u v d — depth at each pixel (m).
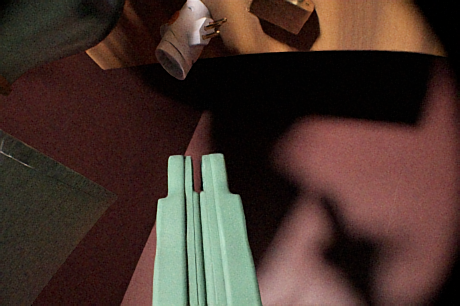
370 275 0.404
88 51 0.385
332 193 0.498
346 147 0.526
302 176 0.542
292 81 0.672
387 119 0.510
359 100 0.560
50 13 0.128
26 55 0.136
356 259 0.426
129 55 0.358
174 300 0.067
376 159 0.486
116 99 0.488
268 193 0.559
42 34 0.134
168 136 0.648
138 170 0.576
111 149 0.499
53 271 0.121
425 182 0.423
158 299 0.068
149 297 0.570
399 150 0.471
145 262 0.619
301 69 0.678
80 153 0.440
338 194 0.491
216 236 0.082
